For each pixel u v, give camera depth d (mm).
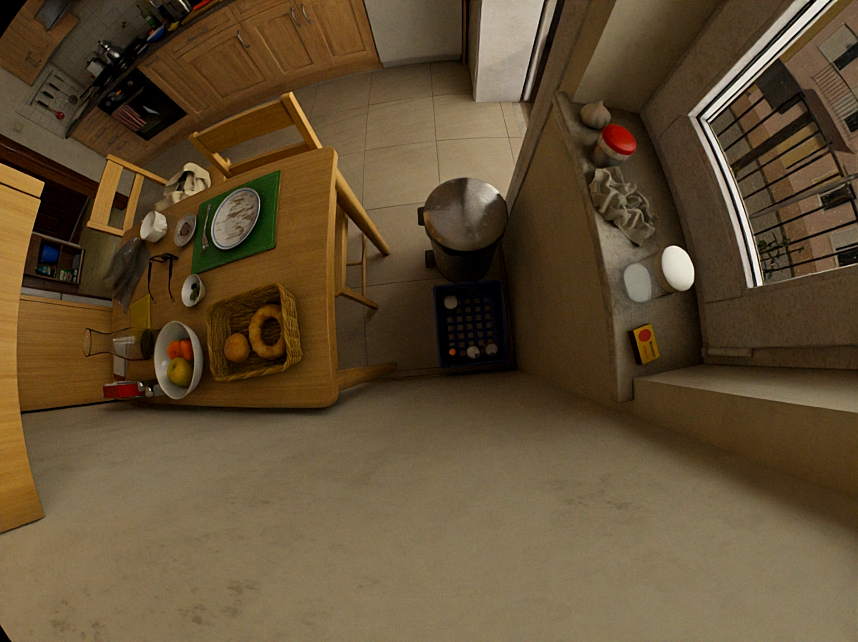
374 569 120
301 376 544
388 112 1392
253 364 539
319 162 578
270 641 59
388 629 79
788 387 141
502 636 73
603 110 335
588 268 456
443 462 283
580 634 67
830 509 54
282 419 506
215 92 1098
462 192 811
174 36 538
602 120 343
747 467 138
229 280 559
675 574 81
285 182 575
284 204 571
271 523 154
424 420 476
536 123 538
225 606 69
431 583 110
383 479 246
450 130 1378
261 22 761
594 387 471
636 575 90
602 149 329
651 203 356
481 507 187
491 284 1154
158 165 1405
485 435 365
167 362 498
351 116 1392
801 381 140
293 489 214
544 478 220
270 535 139
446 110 1390
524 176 734
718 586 61
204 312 553
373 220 1339
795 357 181
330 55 1168
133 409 494
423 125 1382
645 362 329
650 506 143
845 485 55
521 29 863
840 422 70
